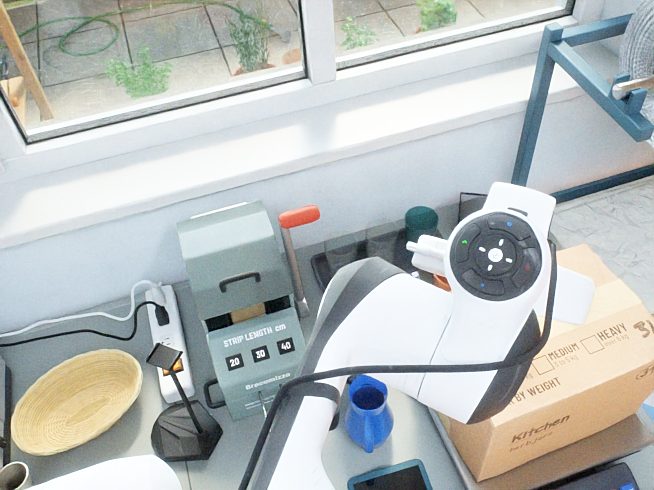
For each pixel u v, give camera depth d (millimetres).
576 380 851
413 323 522
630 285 1280
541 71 1154
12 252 1156
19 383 1175
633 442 995
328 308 538
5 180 1156
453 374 507
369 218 1409
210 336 1022
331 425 539
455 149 1341
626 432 1006
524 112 1329
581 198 1443
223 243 1051
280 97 1221
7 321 1276
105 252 1229
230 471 1047
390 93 1282
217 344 1017
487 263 480
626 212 1409
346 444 1068
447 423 991
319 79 1221
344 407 1112
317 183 1281
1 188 1154
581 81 1049
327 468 1043
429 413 1097
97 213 1106
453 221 1384
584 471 993
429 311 526
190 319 1249
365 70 1252
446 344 506
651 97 1048
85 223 1112
